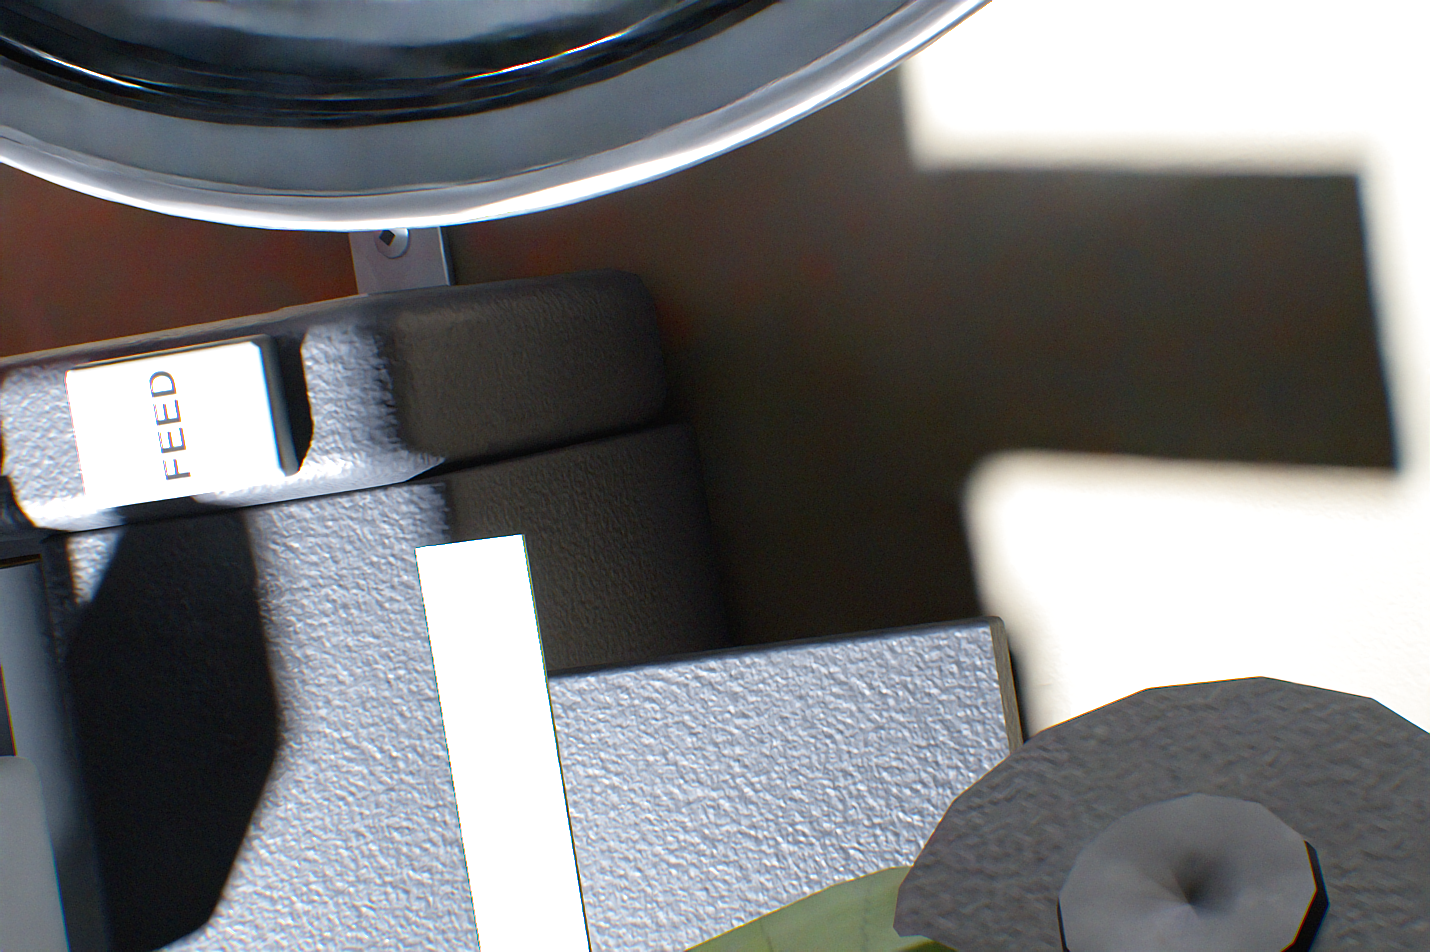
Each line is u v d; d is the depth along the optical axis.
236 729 0.354
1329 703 0.069
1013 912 0.067
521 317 0.364
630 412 0.387
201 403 0.340
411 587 0.347
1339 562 0.364
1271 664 0.370
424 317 0.347
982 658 0.331
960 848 0.069
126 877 0.358
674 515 0.392
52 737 0.416
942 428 0.387
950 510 0.388
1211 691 0.070
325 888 0.353
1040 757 0.070
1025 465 0.382
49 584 0.357
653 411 0.392
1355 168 0.358
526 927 0.346
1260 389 0.366
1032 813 0.069
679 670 0.341
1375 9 0.354
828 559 0.397
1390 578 0.362
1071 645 0.382
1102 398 0.376
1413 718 0.362
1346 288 0.360
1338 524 0.364
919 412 0.388
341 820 0.352
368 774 0.351
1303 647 0.368
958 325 0.384
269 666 0.352
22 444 0.352
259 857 0.354
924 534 0.390
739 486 0.402
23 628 0.415
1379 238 0.357
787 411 0.397
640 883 0.345
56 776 0.416
